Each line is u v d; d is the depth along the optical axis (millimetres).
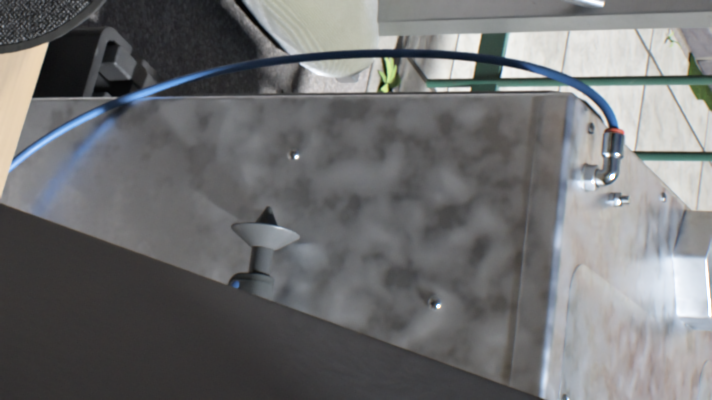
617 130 922
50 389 72
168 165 1024
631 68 3714
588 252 928
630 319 982
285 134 993
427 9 2364
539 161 911
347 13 2323
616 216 968
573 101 915
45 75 1873
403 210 941
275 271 967
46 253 82
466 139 937
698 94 4122
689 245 1055
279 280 963
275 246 948
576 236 913
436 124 948
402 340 916
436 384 87
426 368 88
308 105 991
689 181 4050
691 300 1053
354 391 83
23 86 672
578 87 943
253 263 946
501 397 89
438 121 948
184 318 82
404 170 948
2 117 660
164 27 2176
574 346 905
